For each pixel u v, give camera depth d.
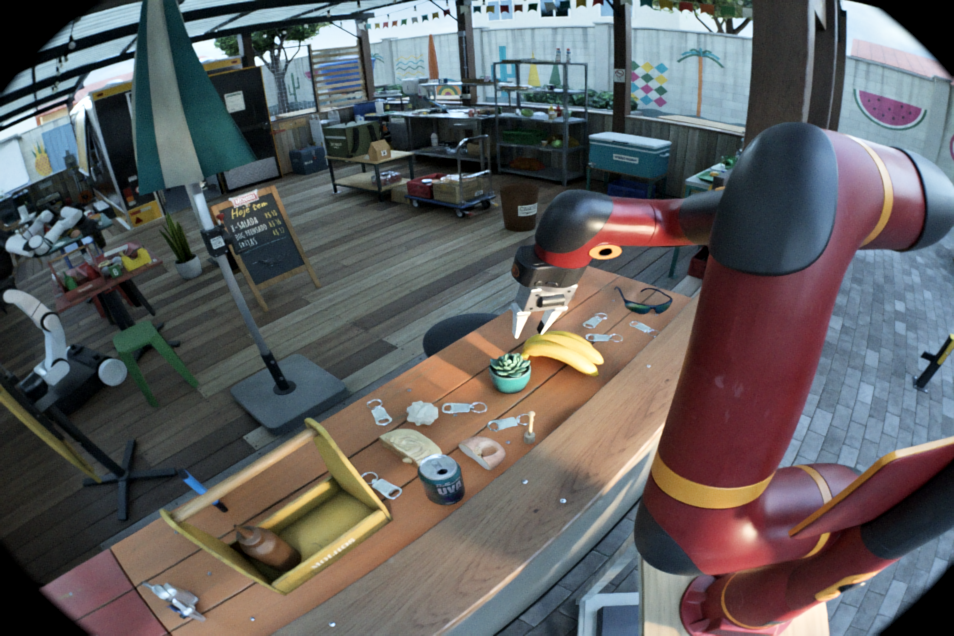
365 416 0.958
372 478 0.815
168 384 2.333
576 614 1.246
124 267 2.187
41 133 9.157
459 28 4.754
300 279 3.332
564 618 1.235
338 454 0.598
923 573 1.028
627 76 4.089
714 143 4.003
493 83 4.788
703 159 4.195
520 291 0.770
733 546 0.340
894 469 0.215
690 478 0.320
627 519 1.594
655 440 1.026
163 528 0.674
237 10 2.821
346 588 0.567
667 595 0.578
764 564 0.354
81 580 0.520
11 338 2.810
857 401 1.990
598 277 1.428
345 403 2.213
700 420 0.303
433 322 2.787
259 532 0.563
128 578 0.559
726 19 6.894
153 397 2.133
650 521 0.371
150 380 2.362
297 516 0.713
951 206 0.225
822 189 0.208
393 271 3.361
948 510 0.205
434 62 8.249
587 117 4.701
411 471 0.830
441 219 4.204
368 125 4.539
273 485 0.792
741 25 7.208
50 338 1.984
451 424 0.934
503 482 0.751
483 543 0.645
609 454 0.791
